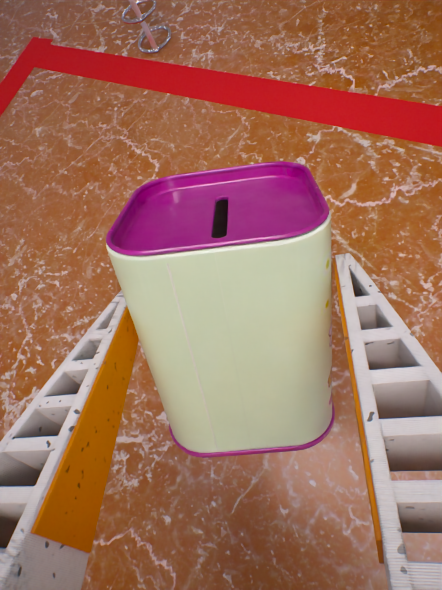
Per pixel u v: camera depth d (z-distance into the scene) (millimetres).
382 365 101
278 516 221
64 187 358
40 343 305
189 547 228
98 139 368
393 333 94
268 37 354
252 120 326
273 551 216
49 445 96
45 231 345
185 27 390
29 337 310
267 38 354
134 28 412
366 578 201
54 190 360
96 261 318
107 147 361
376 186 275
